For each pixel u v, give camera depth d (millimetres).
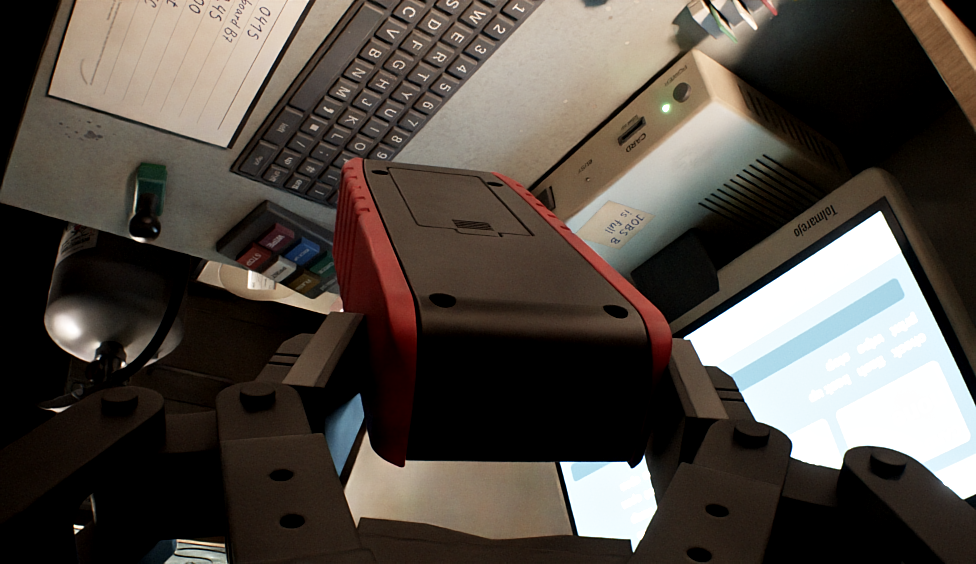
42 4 1360
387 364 131
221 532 116
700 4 575
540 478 1086
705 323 683
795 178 664
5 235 1845
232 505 83
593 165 668
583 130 684
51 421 105
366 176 210
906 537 94
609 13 586
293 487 87
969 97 432
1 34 1395
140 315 1123
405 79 610
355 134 650
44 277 1994
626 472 719
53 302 1106
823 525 108
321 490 87
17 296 2044
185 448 112
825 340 594
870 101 689
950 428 510
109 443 101
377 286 142
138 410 111
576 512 756
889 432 543
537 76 629
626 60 625
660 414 143
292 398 118
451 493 1245
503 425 137
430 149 682
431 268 150
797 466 118
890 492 102
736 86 623
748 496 90
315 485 87
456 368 132
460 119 658
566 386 139
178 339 1201
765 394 626
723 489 92
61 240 1185
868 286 575
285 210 715
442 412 133
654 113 625
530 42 601
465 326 134
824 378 590
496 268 156
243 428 108
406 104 631
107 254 1126
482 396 133
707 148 623
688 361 144
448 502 1245
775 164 647
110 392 112
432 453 135
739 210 692
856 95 681
